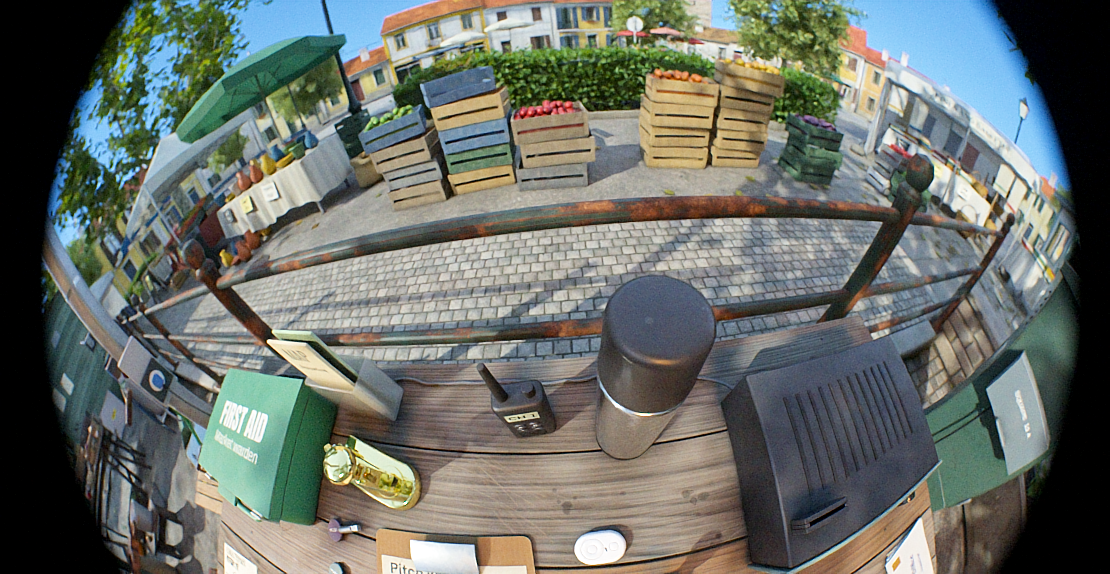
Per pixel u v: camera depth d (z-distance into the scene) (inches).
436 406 15.99
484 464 13.58
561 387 16.30
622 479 12.52
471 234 15.01
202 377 45.39
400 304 57.29
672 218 14.65
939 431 11.72
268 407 11.71
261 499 7.76
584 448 13.84
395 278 63.15
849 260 52.53
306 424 12.53
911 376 33.49
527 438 14.46
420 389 16.81
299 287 66.86
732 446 12.18
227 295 18.03
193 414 12.57
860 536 6.64
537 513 11.74
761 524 8.29
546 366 17.30
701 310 6.27
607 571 9.47
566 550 10.39
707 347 5.74
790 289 49.34
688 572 8.77
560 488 12.54
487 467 13.47
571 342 47.64
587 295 53.93
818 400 9.79
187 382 48.74
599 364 8.02
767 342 16.36
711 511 10.64
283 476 9.47
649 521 10.91
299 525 9.91
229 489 7.46
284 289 67.60
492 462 13.65
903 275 46.31
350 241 15.30
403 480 12.37
